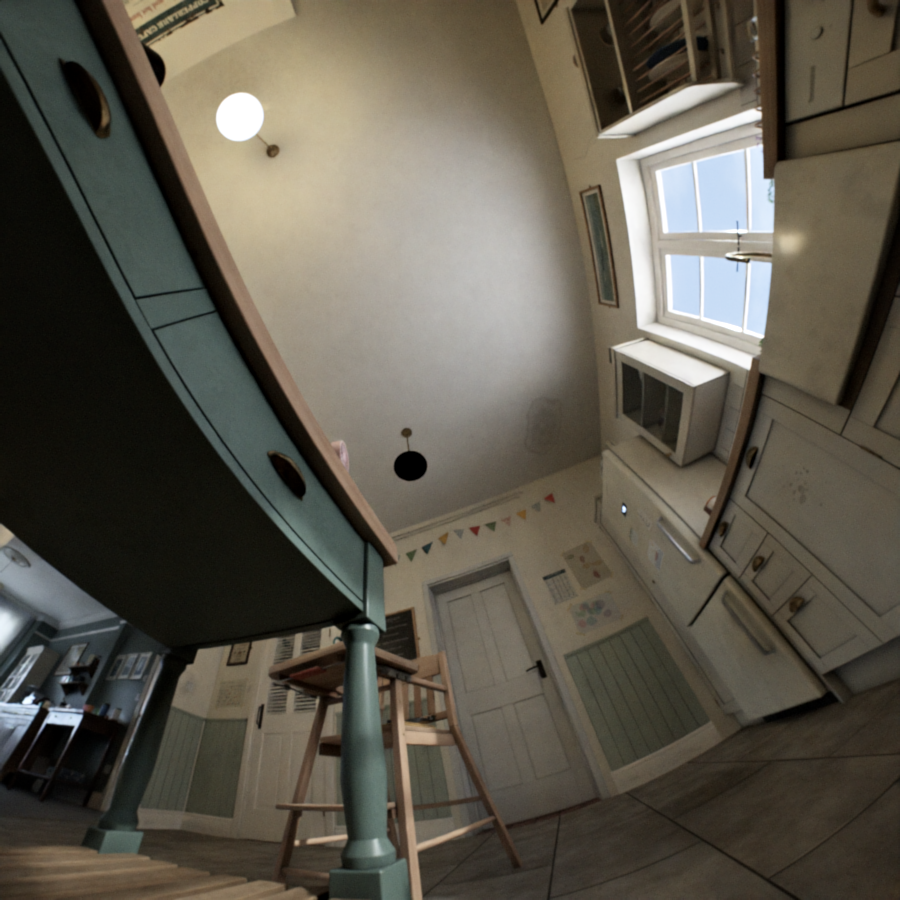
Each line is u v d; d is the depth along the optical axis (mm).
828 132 252
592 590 2238
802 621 682
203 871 198
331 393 2523
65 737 1633
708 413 1451
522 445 3181
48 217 136
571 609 2174
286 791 1425
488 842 906
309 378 2414
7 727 1399
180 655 557
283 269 1915
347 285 2089
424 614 2538
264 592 468
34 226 133
